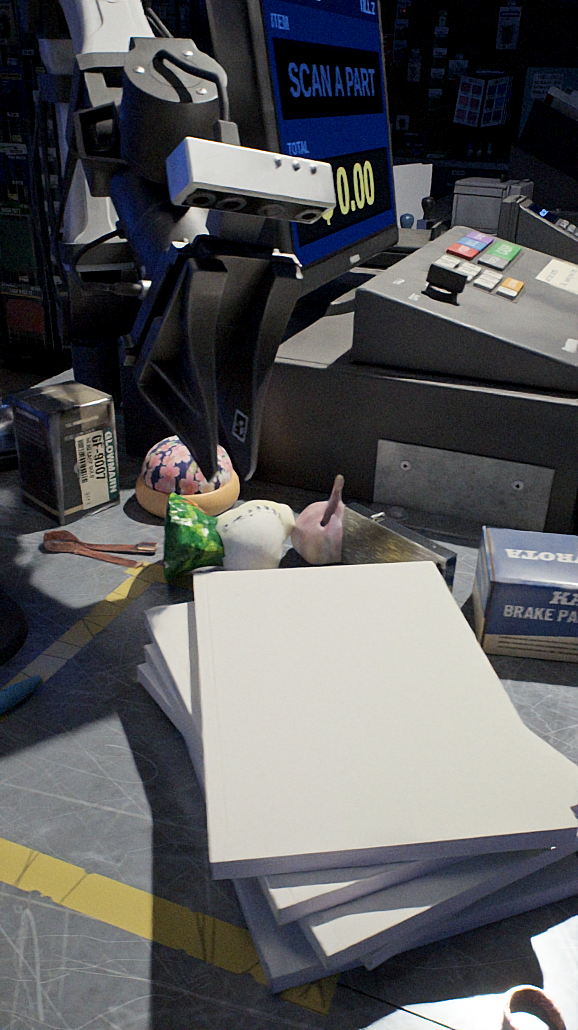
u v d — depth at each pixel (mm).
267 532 558
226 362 516
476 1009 320
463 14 5023
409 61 5231
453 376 652
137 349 504
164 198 502
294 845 322
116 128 518
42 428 622
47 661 504
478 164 4930
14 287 3886
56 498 645
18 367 4103
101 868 373
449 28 5082
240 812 335
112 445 663
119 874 370
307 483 720
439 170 5032
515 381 634
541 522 651
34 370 4074
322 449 700
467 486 661
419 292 674
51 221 791
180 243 451
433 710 393
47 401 633
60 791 413
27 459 657
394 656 430
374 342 663
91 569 599
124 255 803
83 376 872
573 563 516
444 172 5026
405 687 408
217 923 350
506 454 641
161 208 499
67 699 474
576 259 1201
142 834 390
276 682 409
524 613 503
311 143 714
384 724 384
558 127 2223
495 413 630
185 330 456
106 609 554
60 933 344
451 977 331
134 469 754
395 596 480
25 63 5166
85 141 534
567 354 629
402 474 678
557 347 638
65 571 596
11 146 3558
